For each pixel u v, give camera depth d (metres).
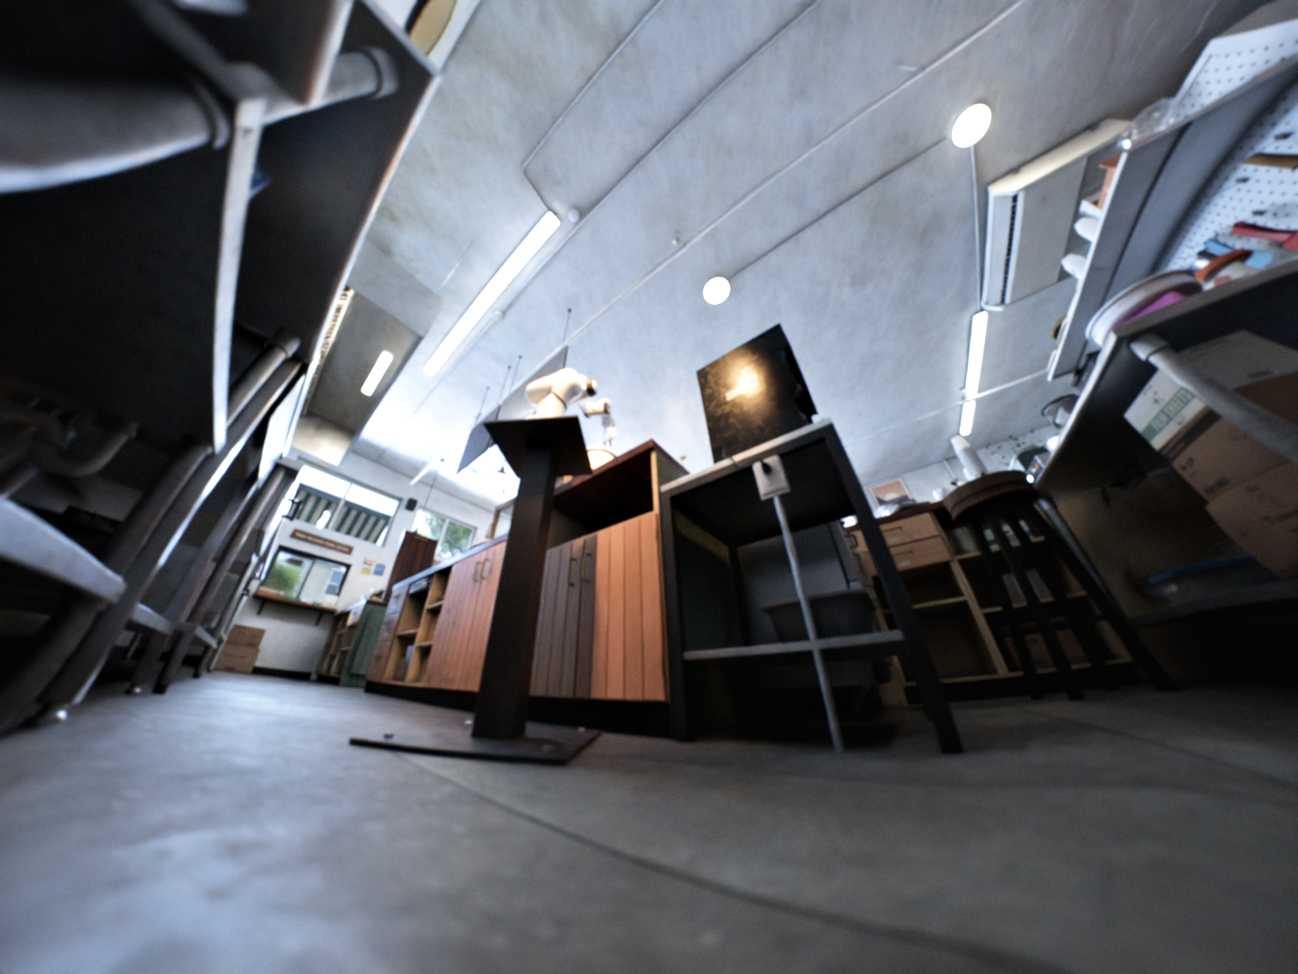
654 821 0.309
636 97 1.999
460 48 1.752
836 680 1.159
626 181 2.422
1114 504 1.297
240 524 1.068
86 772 0.244
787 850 0.238
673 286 3.136
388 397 4.341
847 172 2.303
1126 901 0.133
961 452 2.016
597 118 2.096
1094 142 1.816
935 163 2.187
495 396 4.359
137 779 0.248
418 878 0.188
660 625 0.983
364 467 5.440
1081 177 1.956
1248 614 0.876
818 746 0.672
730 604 1.435
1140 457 1.129
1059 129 1.898
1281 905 0.134
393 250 2.799
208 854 0.168
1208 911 0.128
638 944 0.143
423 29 1.333
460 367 3.949
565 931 0.151
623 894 0.187
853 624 0.732
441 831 0.263
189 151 0.218
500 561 1.788
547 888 0.191
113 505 0.997
